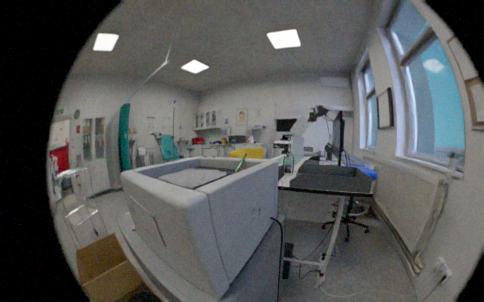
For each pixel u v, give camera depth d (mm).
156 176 342
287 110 3979
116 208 1333
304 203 1310
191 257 151
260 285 317
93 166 1262
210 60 2688
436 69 344
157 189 161
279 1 991
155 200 154
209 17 1179
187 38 1578
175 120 4090
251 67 3364
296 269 955
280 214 540
